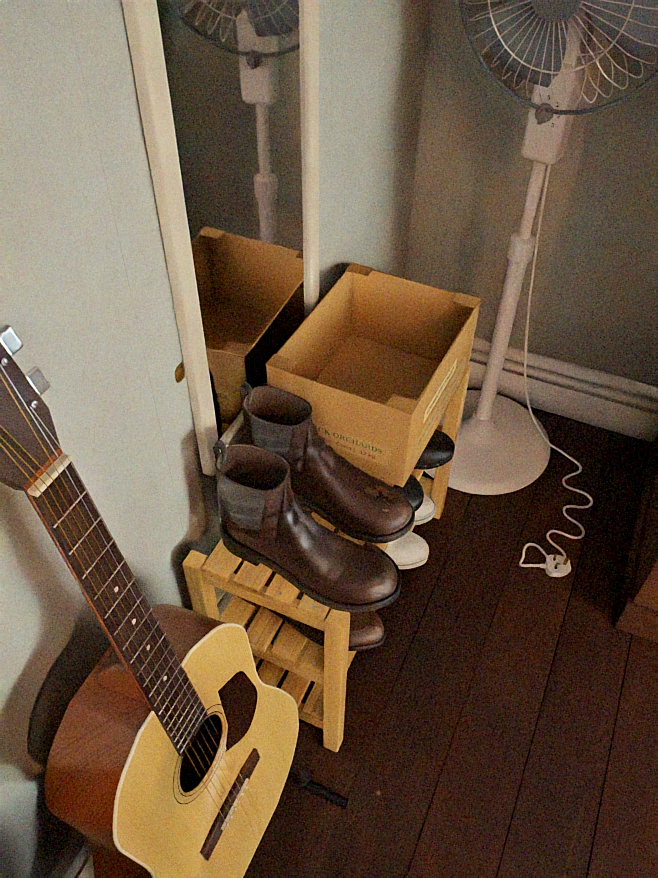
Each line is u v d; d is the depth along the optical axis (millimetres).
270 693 1090
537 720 1454
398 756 1401
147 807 835
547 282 1804
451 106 1617
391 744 1416
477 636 1574
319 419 1229
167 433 1035
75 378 807
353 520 1156
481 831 1313
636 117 1479
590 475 1889
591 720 1452
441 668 1524
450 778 1375
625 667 1535
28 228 675
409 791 1358
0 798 928
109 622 694
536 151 1366
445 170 1721
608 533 1765
